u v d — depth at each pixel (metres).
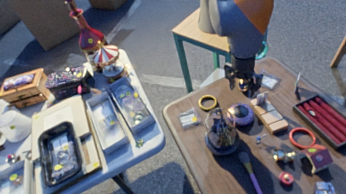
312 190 0.711
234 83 0.855
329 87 1.793
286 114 0.897
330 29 2.209
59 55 3.002
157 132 0.973
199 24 1.328
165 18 3.035
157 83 2.247
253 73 0.758
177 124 0.978
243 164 0.793
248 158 0.792
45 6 2.885
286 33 2.310
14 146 1.104
